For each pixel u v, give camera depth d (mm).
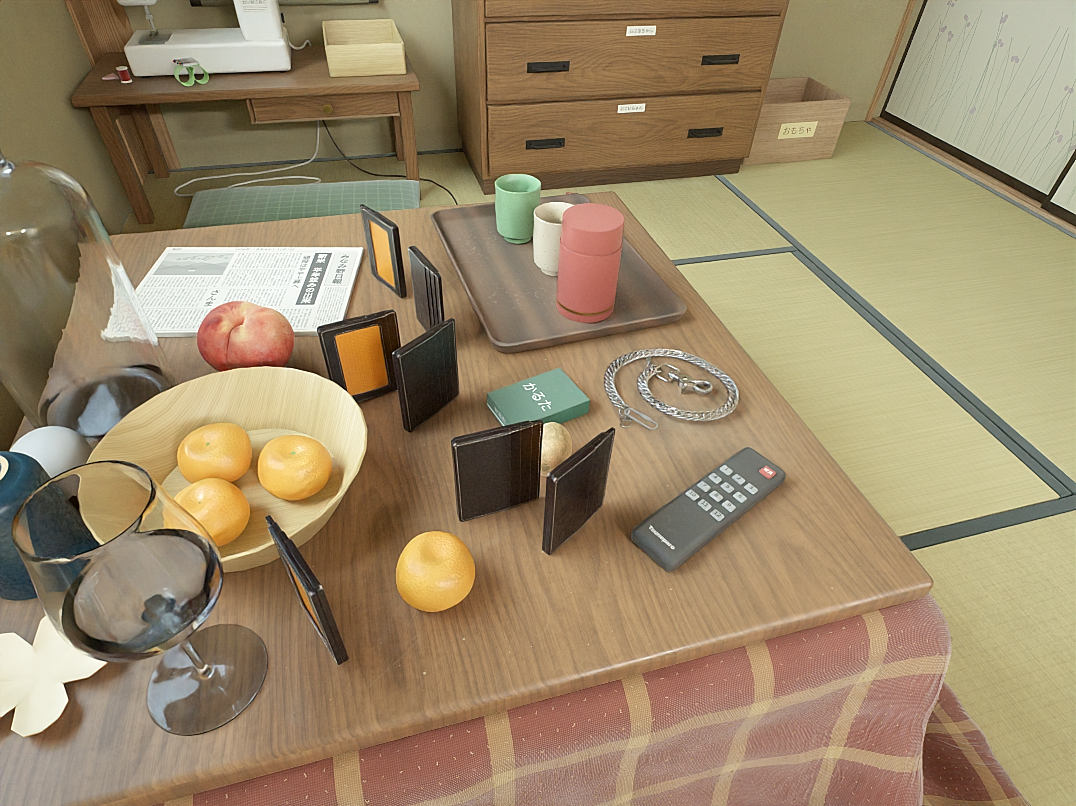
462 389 704
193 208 1571
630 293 850
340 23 1810
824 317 1533
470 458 518
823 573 546
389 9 1892
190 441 565
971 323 1537
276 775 440
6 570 477
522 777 500
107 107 1556
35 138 1338
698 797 621
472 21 1671
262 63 1642
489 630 497
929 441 1232
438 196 1940
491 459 528
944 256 1777
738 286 1622
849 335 1482
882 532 580
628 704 493
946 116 2302
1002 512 1117
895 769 595
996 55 2092
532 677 471
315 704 452
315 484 563
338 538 555
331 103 1661
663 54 1783
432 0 1906
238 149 2035
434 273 688
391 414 671
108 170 1703
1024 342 1486
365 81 1650
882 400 1316
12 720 437
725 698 514
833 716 584
